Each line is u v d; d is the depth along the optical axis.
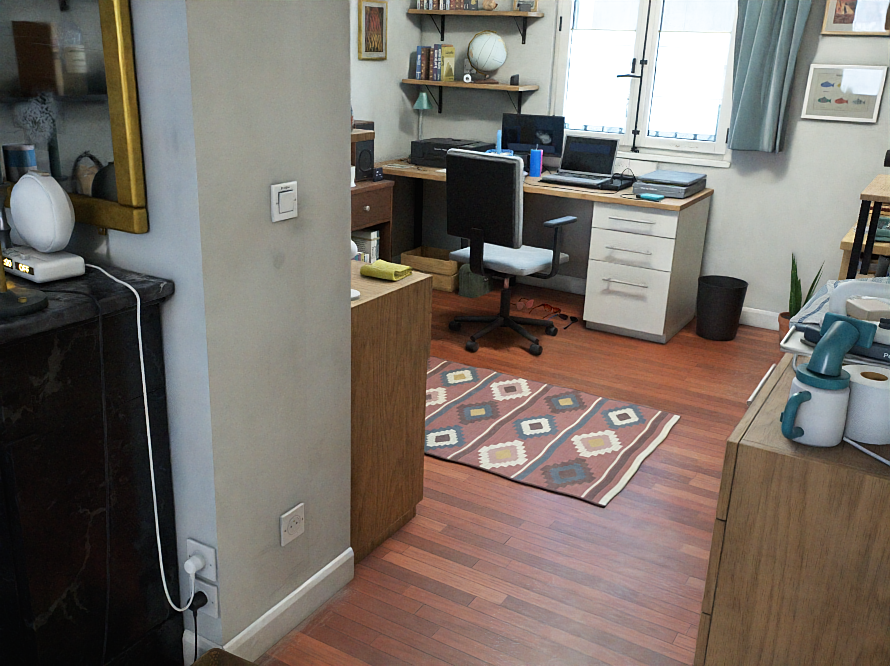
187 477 1.942
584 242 5.244
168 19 1.610
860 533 1.364
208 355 1.805
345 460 2.338
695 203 4.470
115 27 1.636
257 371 1.950
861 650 1.414
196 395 1.853
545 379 3.971
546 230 5.353
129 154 1.711
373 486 2.533
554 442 3.343
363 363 2.356
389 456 2.579
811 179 4.506
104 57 1.673
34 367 1.606
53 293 1.670
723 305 4.497
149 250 1.807
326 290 2.113
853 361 1.540
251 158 1.800
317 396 2.168
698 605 2.414
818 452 1.403
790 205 4.591
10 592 1.727
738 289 4.469
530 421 3.515
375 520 2.582
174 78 1.642
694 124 4.762
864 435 1.438
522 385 3.880
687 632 2.303
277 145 1.861
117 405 1.792
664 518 2.846
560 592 2.444
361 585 2.442
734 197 4.725
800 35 4.206
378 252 4.848
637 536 2.736
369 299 2.326
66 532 1.745
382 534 2.636
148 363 1.840
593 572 2.542
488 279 5.254
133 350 1.798
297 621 2.268
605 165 4.763
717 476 3.138
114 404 1.783
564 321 4.805
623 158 4.984
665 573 2.552
